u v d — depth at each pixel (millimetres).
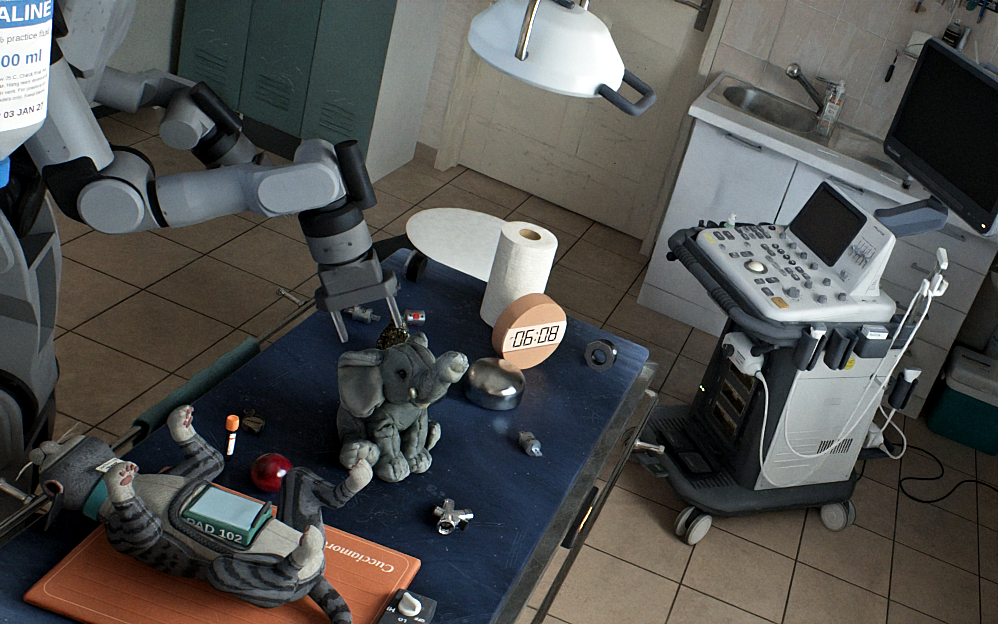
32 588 1370
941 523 3757
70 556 1430
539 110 4676
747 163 4024
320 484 1533
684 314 4307
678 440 3257
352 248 1623
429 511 1743
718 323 4299
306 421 1842
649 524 3189
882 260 3001
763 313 2850
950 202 3027
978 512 3906
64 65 1422
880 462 3956
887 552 3498
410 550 1677
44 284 1822
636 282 4476
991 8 4091
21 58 825
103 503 1422
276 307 3438
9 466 1830
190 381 1878
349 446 1741
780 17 4241
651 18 4436
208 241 3614
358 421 1775
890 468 3945
